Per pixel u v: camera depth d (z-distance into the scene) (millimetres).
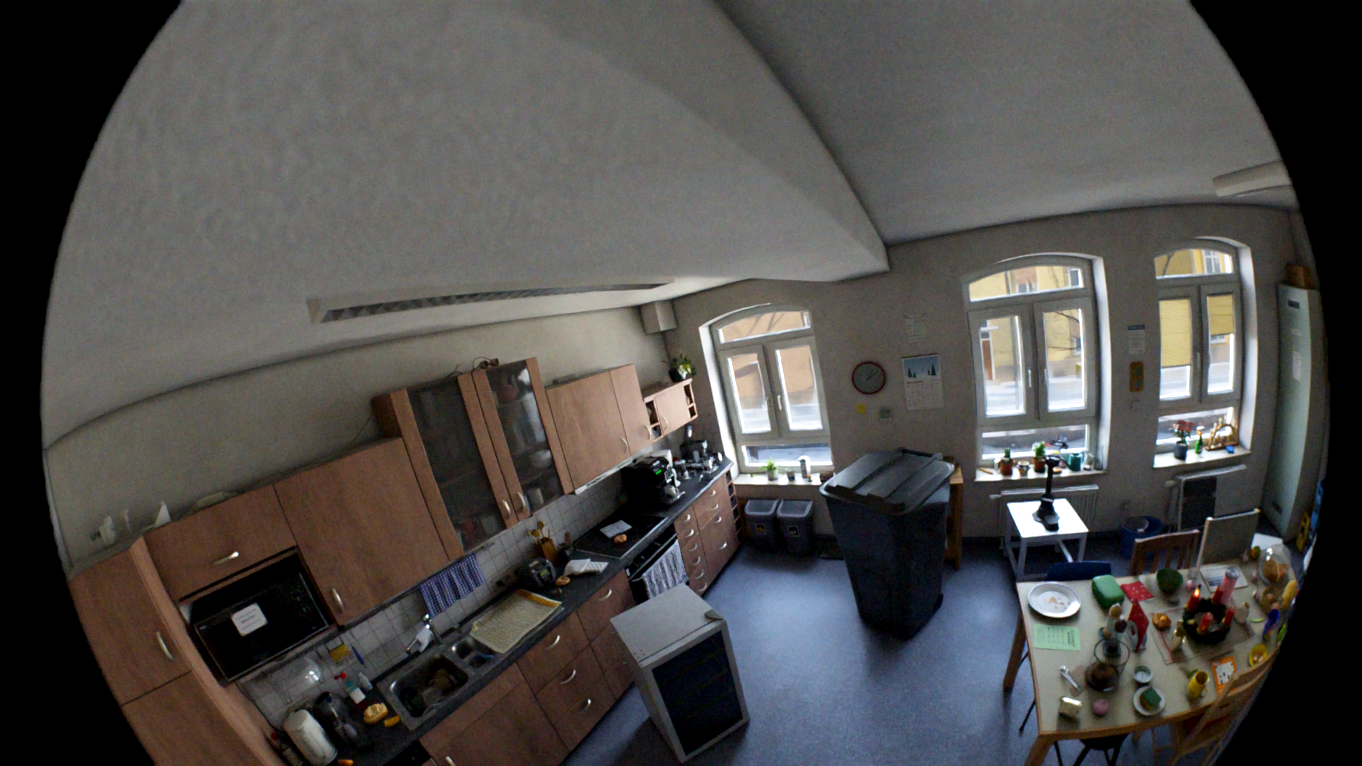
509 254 467
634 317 3683
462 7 104
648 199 399
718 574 3568
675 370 3651
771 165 371
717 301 3646
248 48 65
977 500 2872
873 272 2580
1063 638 1157
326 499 1299
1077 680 949
